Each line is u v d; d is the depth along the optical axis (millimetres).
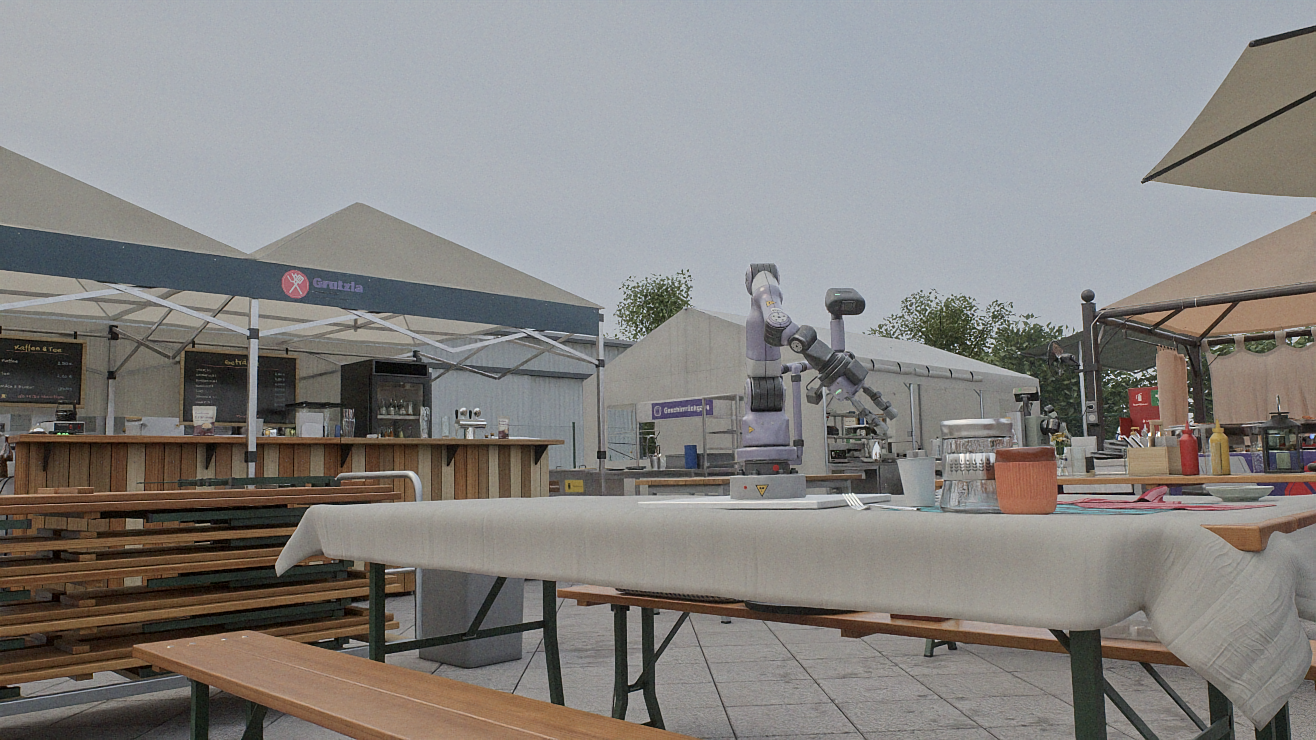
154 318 8194
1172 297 7689
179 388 8262
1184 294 7663
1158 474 4171
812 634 4880
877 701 3456
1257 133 4149
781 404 1898
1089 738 1166
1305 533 1131
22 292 6295
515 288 7607
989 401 13539
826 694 3607
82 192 5862
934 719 3176
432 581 4425
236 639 2241
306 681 1753
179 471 5844
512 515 1877
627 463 12810
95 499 3087
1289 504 1290
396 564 2173
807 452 10782
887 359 11821
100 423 11629
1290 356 9485
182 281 5621
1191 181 4430
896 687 3658
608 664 4241
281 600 3445
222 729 3271
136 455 5678
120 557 3211
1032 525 1152
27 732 3271
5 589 5317
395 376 8964
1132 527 1069
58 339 7618
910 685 3685
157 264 5530
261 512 3482
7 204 5257
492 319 7193
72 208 5596
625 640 2981
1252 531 1004
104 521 5526
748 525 1458
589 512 1733
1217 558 1015
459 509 2029
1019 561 1157
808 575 1375
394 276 6702
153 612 3139
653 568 1595
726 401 9743
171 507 3208
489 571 1917
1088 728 1168
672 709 3405
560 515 1779
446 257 7632
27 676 2872
